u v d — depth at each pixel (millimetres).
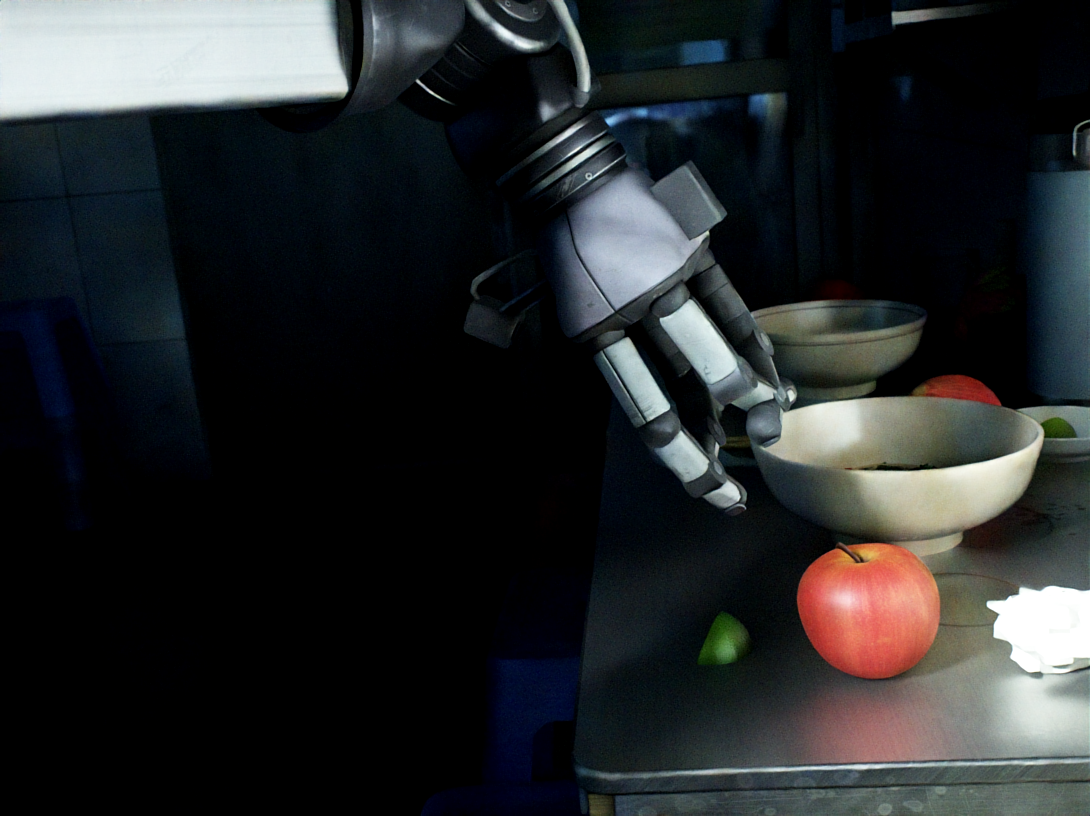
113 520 3246
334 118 525
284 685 2215
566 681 1209
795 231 3261
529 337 3366
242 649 2381
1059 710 593
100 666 2369
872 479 734
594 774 574
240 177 3361
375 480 3372
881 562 621
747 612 727
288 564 2806
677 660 675
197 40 450
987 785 562
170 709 2167
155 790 1911
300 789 1872
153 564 2890
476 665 2220
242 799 1864
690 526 874
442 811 962
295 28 484
